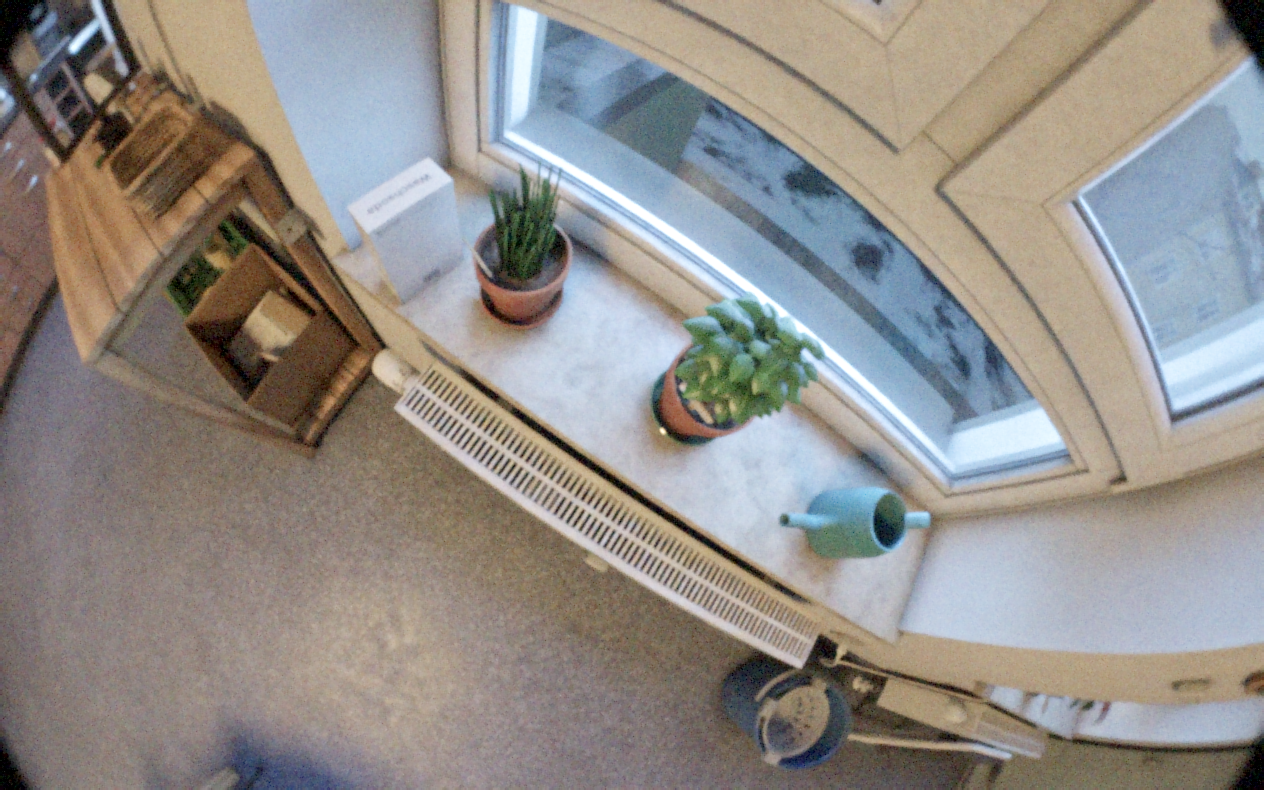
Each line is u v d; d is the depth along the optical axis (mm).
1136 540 249
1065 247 199
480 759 856
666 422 555
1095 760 549
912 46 172
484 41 363
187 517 788
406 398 577
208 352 703
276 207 452
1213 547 123
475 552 1025
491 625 981
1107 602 253
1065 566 346
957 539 576
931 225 293
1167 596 167
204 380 904
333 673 820
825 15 189
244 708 683
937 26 149
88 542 582
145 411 800
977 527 547
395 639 902
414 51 355
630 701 1006
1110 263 184
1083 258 191
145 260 275
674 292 594
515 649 978
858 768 1077
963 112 198
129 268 264
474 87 430
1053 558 373
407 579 957
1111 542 288
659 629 1085
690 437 567
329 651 836
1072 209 180
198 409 487
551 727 934
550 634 1013
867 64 204
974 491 537
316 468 962
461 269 554
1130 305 187
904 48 177
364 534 957
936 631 500
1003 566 453
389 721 824
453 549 1012
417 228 425
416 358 913
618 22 285
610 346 579
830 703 949
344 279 698
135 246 271
